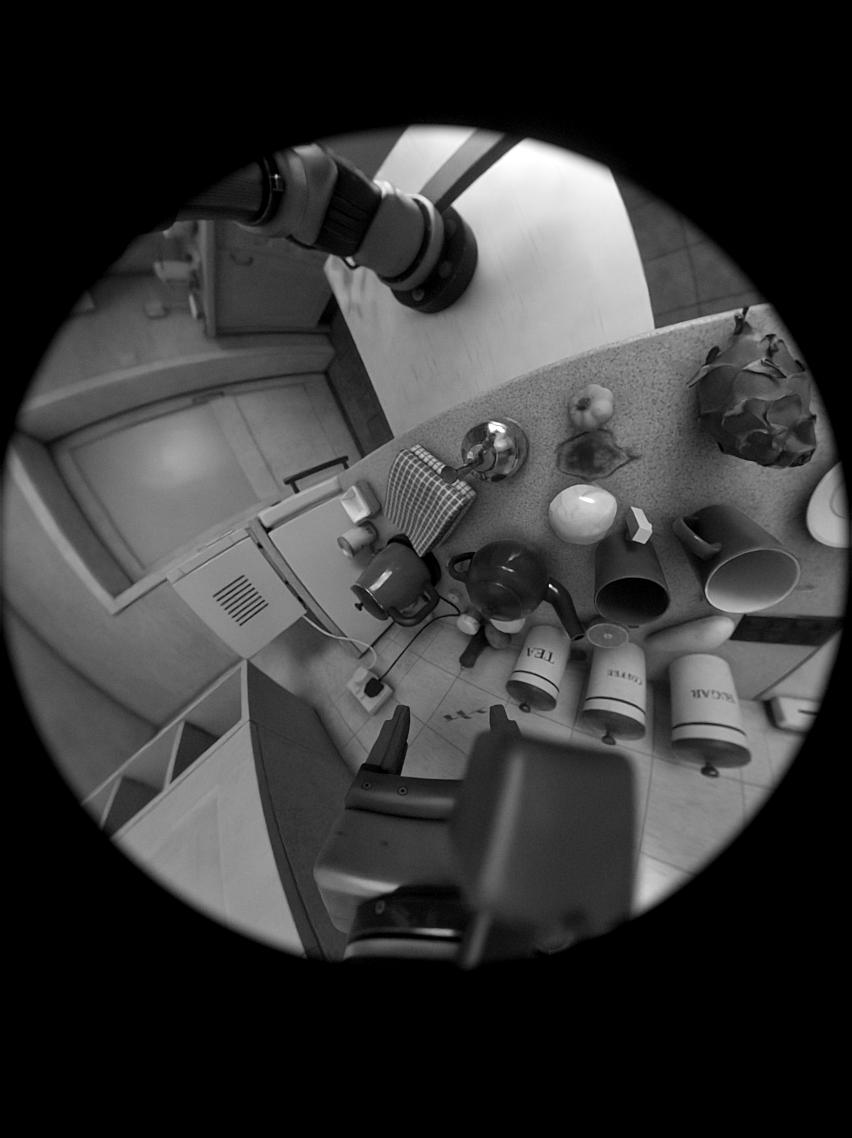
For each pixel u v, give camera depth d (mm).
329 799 210
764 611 103
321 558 573
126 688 479
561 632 333
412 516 363
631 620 175
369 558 698
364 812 50
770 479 71
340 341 1145
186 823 94
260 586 494
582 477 209
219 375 821
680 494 142
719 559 92
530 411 204
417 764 330
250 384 1051
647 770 165
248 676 349
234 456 1071
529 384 186
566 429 191
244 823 104
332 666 697
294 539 513
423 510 334
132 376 432
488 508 327
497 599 262
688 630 172
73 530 376
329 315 1008
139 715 495
